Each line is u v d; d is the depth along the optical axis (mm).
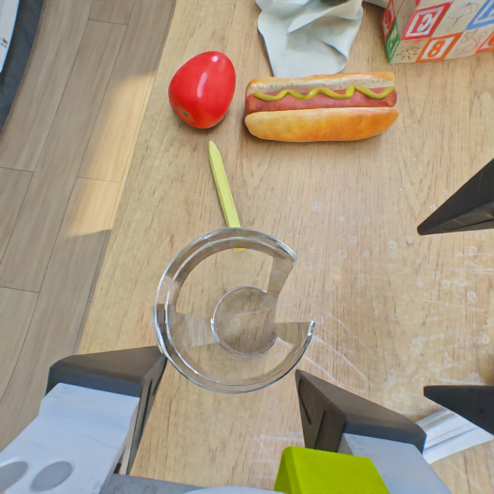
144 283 305
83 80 1364
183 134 348
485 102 349
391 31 356
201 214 323
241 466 262
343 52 353
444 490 82
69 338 1075
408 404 271
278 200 324
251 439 267
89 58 1395
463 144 336
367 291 297
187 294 301
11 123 1314
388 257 305
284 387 277
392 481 81
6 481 66
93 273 1133
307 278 302
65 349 1065
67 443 74
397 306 293
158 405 276
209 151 329
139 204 327
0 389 1038
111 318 297
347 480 68
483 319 287
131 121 1299
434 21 323
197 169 336
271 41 360
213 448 266
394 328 288
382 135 341
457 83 356
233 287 302
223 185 317
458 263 302
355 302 295
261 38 381
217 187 321
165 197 329
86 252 1155
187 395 278
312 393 124
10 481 66
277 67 359
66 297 1112
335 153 337
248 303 297
